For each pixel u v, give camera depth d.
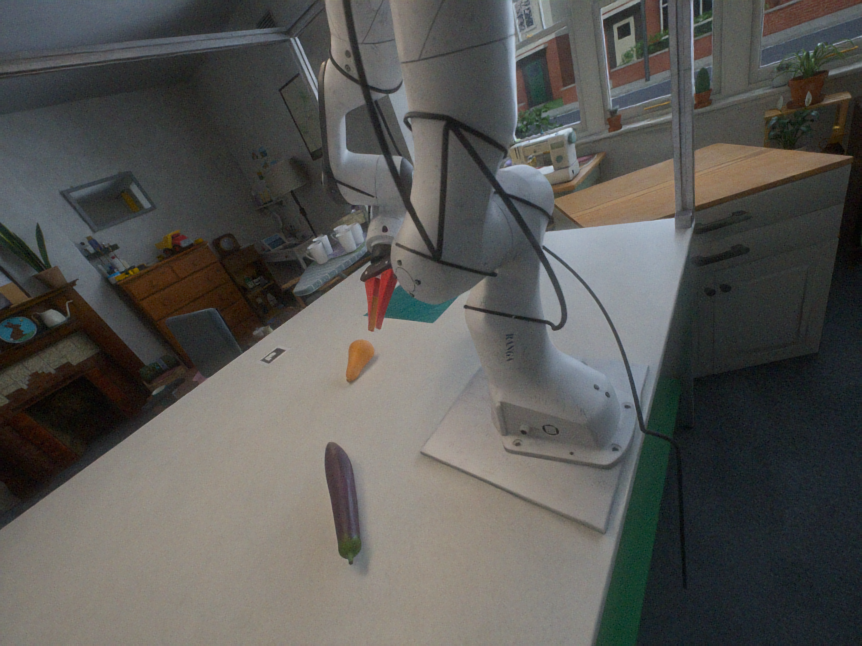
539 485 0.479
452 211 0.357
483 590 0.409
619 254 0.940
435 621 0.401
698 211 1.172
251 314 3.713
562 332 0.752
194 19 2.540
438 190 0.357
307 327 1.308
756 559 0.966
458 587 0.421
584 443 0.487
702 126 2.044
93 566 0.669
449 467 0.568
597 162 2.256
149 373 3.020
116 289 3.256
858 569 0.884
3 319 2.611
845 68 1.636
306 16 1.277
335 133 0.576
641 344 0.642
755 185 1.135
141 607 0.555
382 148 0.266
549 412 0.486
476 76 0.301
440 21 0.279
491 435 0.578
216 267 3.448
